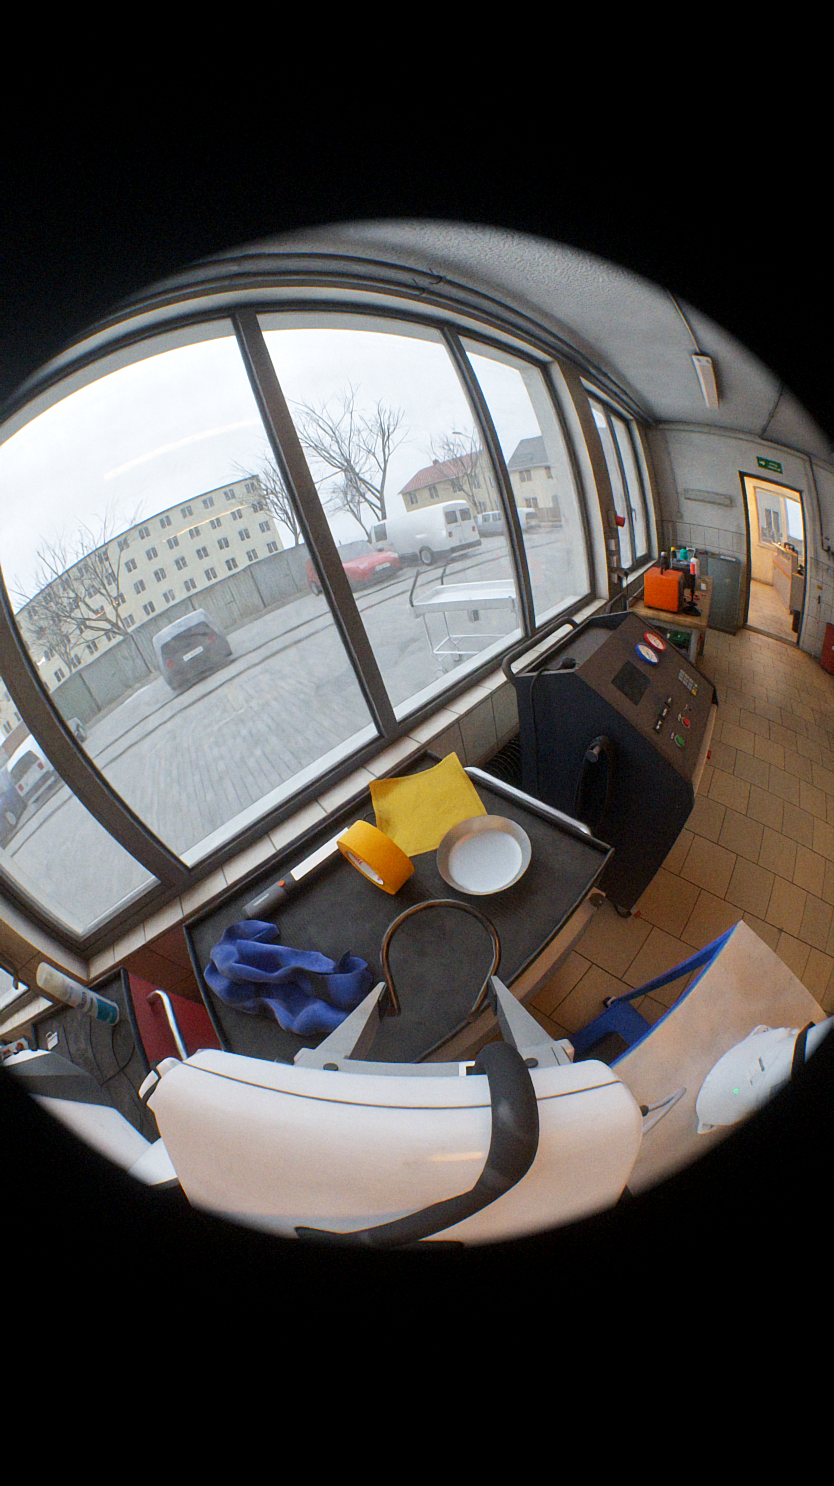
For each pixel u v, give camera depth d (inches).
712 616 96.65
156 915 30.33
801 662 61.12
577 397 41.33
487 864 19.14
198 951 18.16
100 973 22.16
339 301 12.95
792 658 65.37
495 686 51.81
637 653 30.46
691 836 45.40
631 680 27.94
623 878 34.96
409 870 18.41
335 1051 4.11
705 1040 5.53
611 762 26.97
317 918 19.45
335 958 16.81
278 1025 13.25
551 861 18.39
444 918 17.54
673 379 23.72
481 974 14.10
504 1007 5.57
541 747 36.38
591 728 28.91
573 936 15.63
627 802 29.26
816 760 35.58
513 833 19.95
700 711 27.11
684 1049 5.95
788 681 59.10
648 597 56.63
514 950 14.67
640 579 89.20
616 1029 22.18
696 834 45.10
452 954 15.54
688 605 52.03
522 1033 4.27
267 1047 11.93
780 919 21.57
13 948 11.69
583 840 18.49
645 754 24.82
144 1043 10.82
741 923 9.59
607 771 29.78
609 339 18.24
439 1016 12.67
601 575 69.84
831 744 33.64
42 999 14.18
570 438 49.54
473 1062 3.14
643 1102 4.52
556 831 20.00
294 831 37.90
